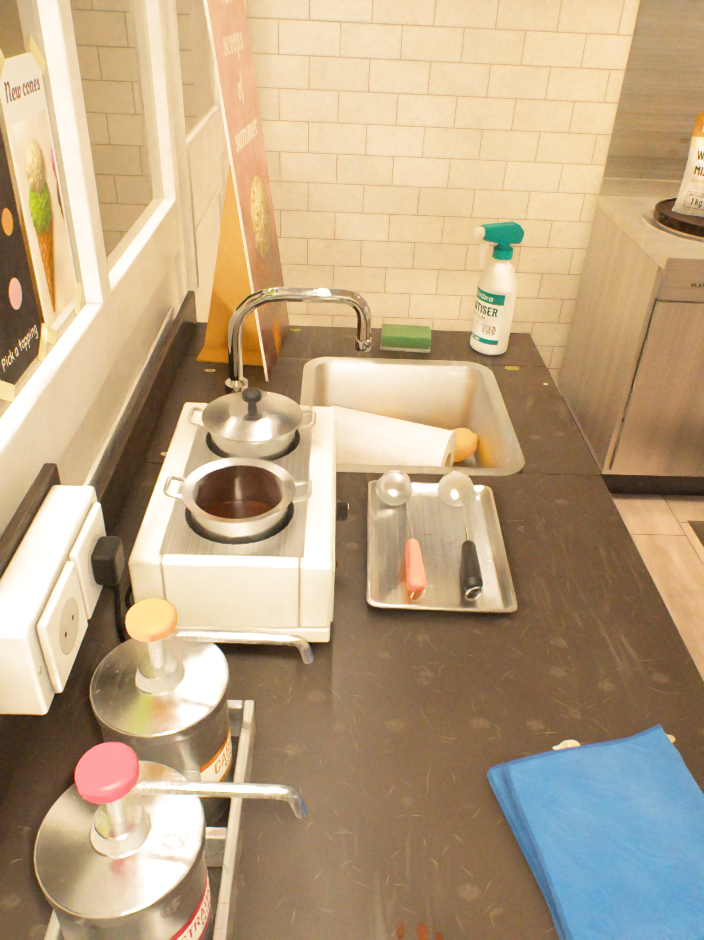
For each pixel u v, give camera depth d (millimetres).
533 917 619
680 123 2600
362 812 690
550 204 2755
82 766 462
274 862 648
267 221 1395
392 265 2876
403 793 707
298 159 2660
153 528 819
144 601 582
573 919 607
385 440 1319
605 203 2663
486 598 929
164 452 1172
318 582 791
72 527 721
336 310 2974
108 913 462
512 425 1285
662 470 2597
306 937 600
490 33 2451
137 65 1389
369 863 651
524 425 1287
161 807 518
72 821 508
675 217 2380
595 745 743
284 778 715
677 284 2227
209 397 1323
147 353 1370
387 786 712
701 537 2546
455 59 2491
